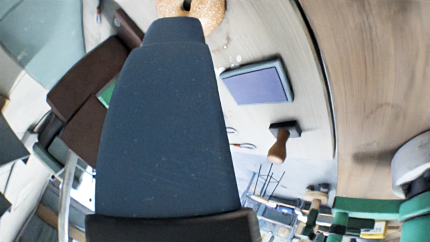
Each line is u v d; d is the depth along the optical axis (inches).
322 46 4.32
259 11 4.52
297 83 6.24
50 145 15.52
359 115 5.34
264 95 7.23
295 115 7.82
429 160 2.06
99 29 9.65
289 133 8.41
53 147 15.90
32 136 10.95
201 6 4.32
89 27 10.03
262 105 8.59
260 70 6.19
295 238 106.97
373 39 2.83
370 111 4.79
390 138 4.74
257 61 6.45
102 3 6.71
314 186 92.98
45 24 4.60
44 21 4.24
